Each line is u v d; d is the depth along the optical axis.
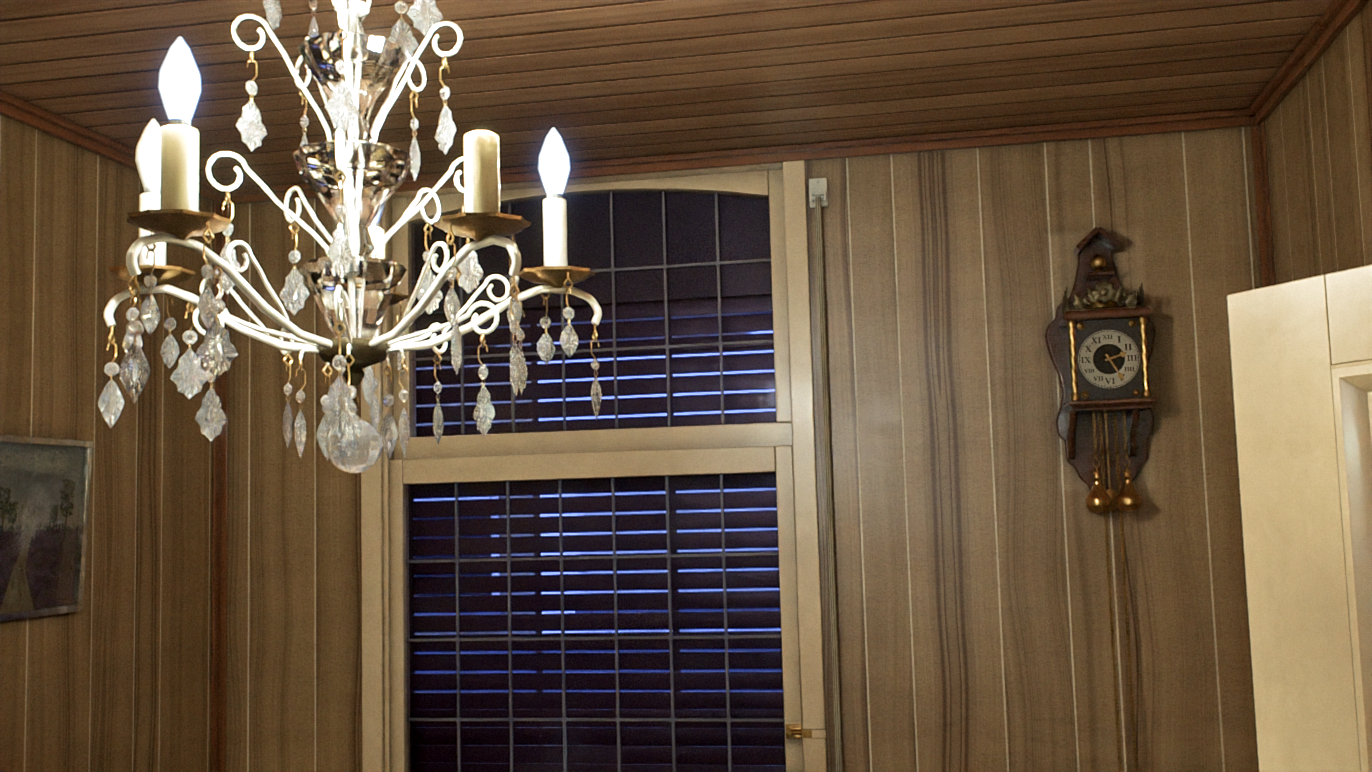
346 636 3.222
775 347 3.148
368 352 1.271
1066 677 2.901
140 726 2.951
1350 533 1.130
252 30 2.273
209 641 3.242
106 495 2.867
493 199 1.144
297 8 2.181
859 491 3.020
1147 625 2.878
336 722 3.208
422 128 2.875
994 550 2.952
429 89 2.613
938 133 3.024
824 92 2.702
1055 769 2.889
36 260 2.677
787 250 3.087
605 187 3.262
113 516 2.888
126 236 2.980
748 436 3.141
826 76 2.602
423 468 3.240
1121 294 2.812
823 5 2.231
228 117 2.759
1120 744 2.807
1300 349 1.187
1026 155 3.014
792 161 3.103
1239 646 2.840
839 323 3.061
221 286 1.146
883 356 3.036
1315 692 1.169
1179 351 2.915
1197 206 2.934
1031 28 2.369
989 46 2.457
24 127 2.660
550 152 1.400
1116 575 2.899
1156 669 2.867
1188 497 2.885
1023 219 3.003
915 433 3.007
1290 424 1.197
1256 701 1.231
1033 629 2.922
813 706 2.986
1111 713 2.877
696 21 2.288
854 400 3.040
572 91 2.650
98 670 2.814
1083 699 2.890
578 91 2.651
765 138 3.028
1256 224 2.907
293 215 1.279
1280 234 2.802
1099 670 2.889
